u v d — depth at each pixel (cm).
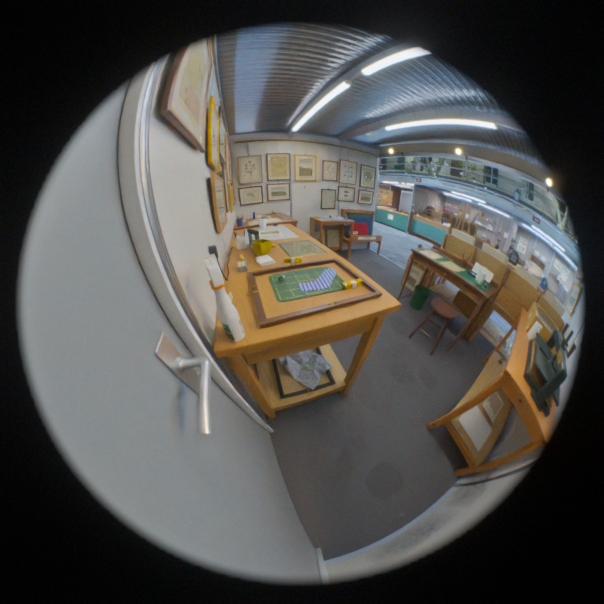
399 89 39.9
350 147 217.2
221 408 33.2
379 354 137.3
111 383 7.4
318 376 102.8
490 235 360.4
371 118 113.8
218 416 29.6
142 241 14.2
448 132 73.4
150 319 17.0
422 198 491.9
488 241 366.5
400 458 64.8
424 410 88.9
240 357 47.7
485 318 111.1
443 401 90.0
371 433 83.9
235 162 191.1
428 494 34.6
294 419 96.3
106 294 9.1
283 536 14.7
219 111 49.9
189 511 5.4
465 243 122.8
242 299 59.3
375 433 83.4
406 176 458.6
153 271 17.0
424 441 69.5
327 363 109.0
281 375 104.8
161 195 20.2
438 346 136.2
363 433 84.8
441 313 112.8
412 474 52.5
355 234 318.6
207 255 54.0
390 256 336.7
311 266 80.7
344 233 332.3
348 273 73.4
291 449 79.2
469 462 32.6
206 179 54.6
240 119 116.9
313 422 94.3
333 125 154.7
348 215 298.8
